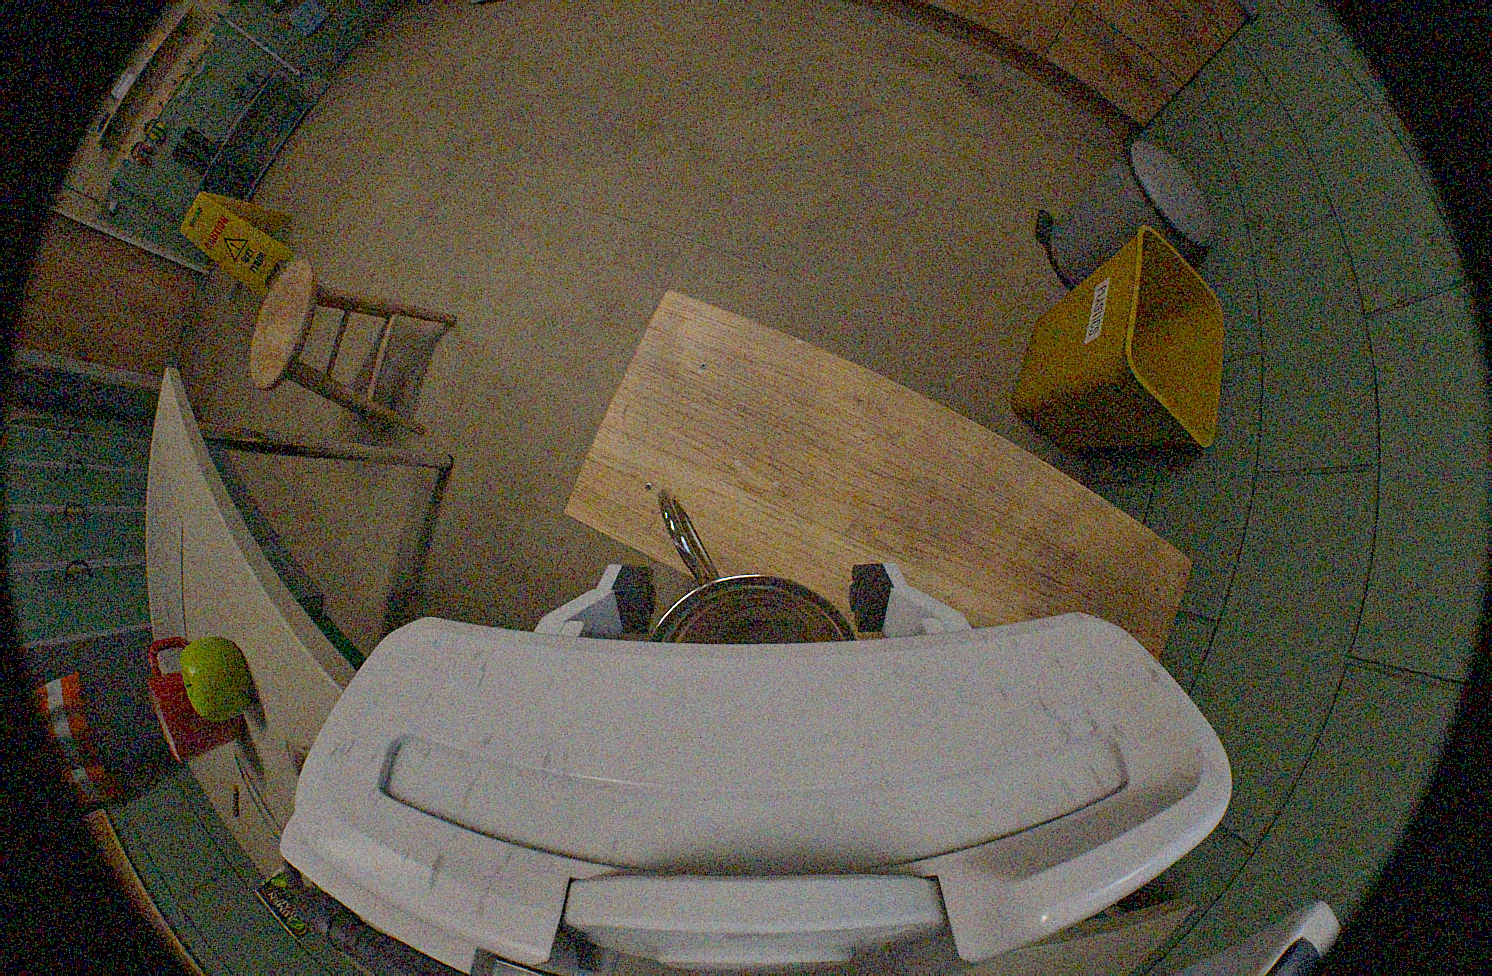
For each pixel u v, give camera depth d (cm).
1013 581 42.3
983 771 5.7
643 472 44.3
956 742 6.2
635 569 13.5
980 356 87.9
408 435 92.8
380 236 96.8
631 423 44.5
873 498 43.3
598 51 96.5
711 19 95.5
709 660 8.6
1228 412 43.6
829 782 5.8
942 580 42.6
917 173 90.2
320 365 95.9
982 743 6.1
